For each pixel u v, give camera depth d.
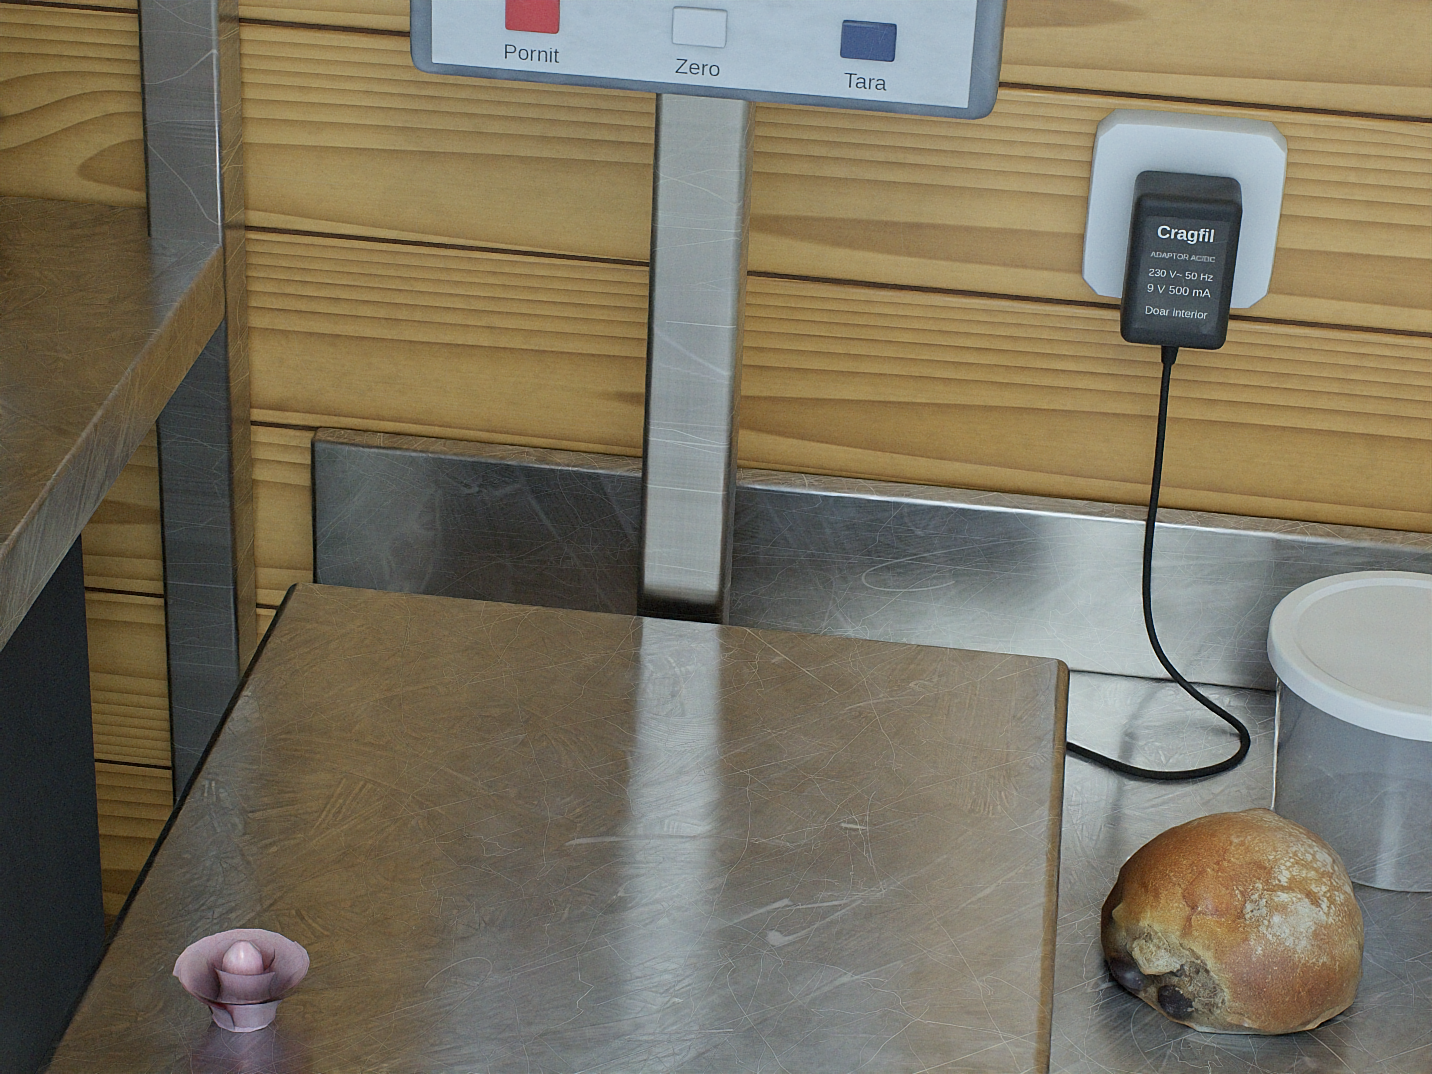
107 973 1.025
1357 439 1.355
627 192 1.344
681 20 1.131
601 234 1.355
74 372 1.212
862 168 1.326
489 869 1.089
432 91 1.334
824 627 1.405
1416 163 1.294
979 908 1.081
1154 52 1.286
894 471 1.390
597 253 1.359
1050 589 1.381
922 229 1.335
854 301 1.354
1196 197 1.261
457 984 1.029
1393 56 1.274
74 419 1.175
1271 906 1.149
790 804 1.135
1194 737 1.354
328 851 1.095
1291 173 1.303
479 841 1.104
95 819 1.417
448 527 1.405
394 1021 1.009
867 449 1.387
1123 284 1.304
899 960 1.052
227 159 1.322
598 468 1.383
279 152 1.356
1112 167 1.294
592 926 1.061
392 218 1.364
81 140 1.365
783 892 1.085
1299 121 1.292
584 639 1.235
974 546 1.376
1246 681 1.390
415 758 1.151
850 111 1.315
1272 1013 1.148
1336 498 1.369
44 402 1.187
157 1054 0.989
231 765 1.142
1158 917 1.159
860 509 1.375
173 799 1.470
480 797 1.130
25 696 1.296
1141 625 1.384
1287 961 1.143
